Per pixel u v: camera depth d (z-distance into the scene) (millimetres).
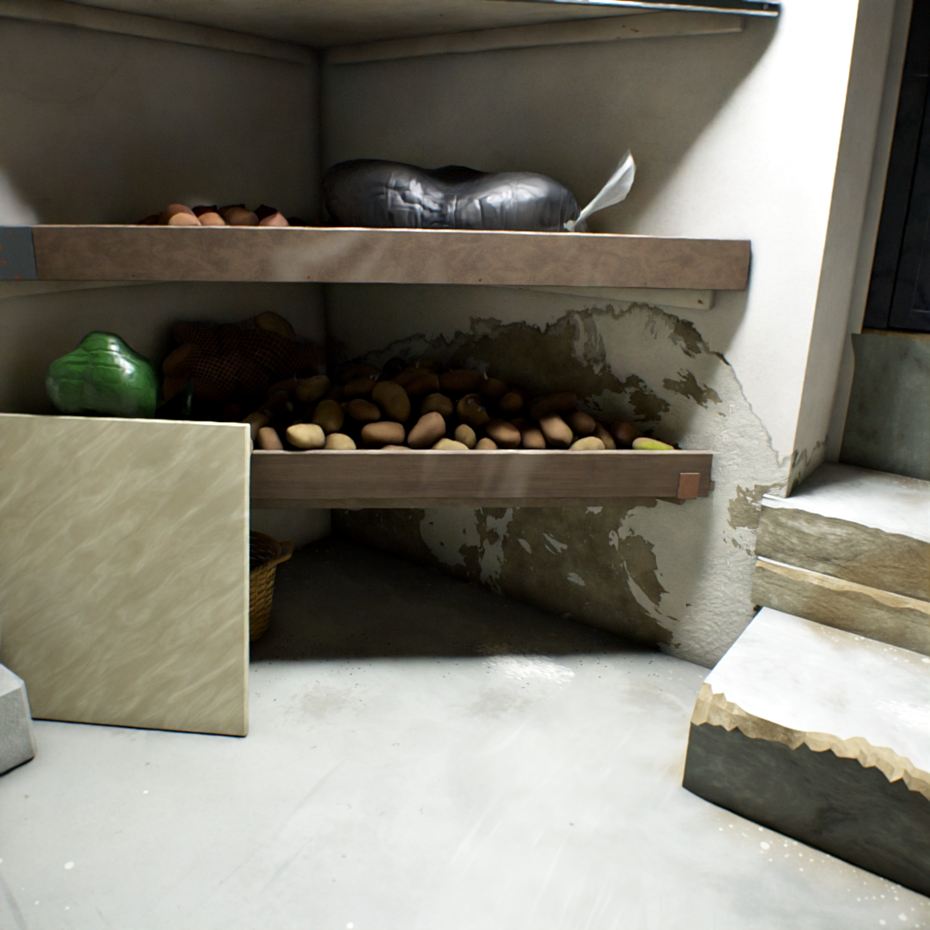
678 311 1630
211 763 1451
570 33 1591
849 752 1225
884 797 1200
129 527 1487
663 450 1628
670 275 1505
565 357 1811
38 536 1501
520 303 1846
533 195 1490
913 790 1170
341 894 1185
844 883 1219
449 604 2042
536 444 1637
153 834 1283
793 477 1618
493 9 1508
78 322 1662
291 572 2187
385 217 1505
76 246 1403
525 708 1637
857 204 1593
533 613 2010
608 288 1680
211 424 1456
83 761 1441
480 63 1754
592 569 1908
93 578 1503
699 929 1139
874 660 1462
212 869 1220
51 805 1332
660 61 1526
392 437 1608
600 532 1870
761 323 1538
